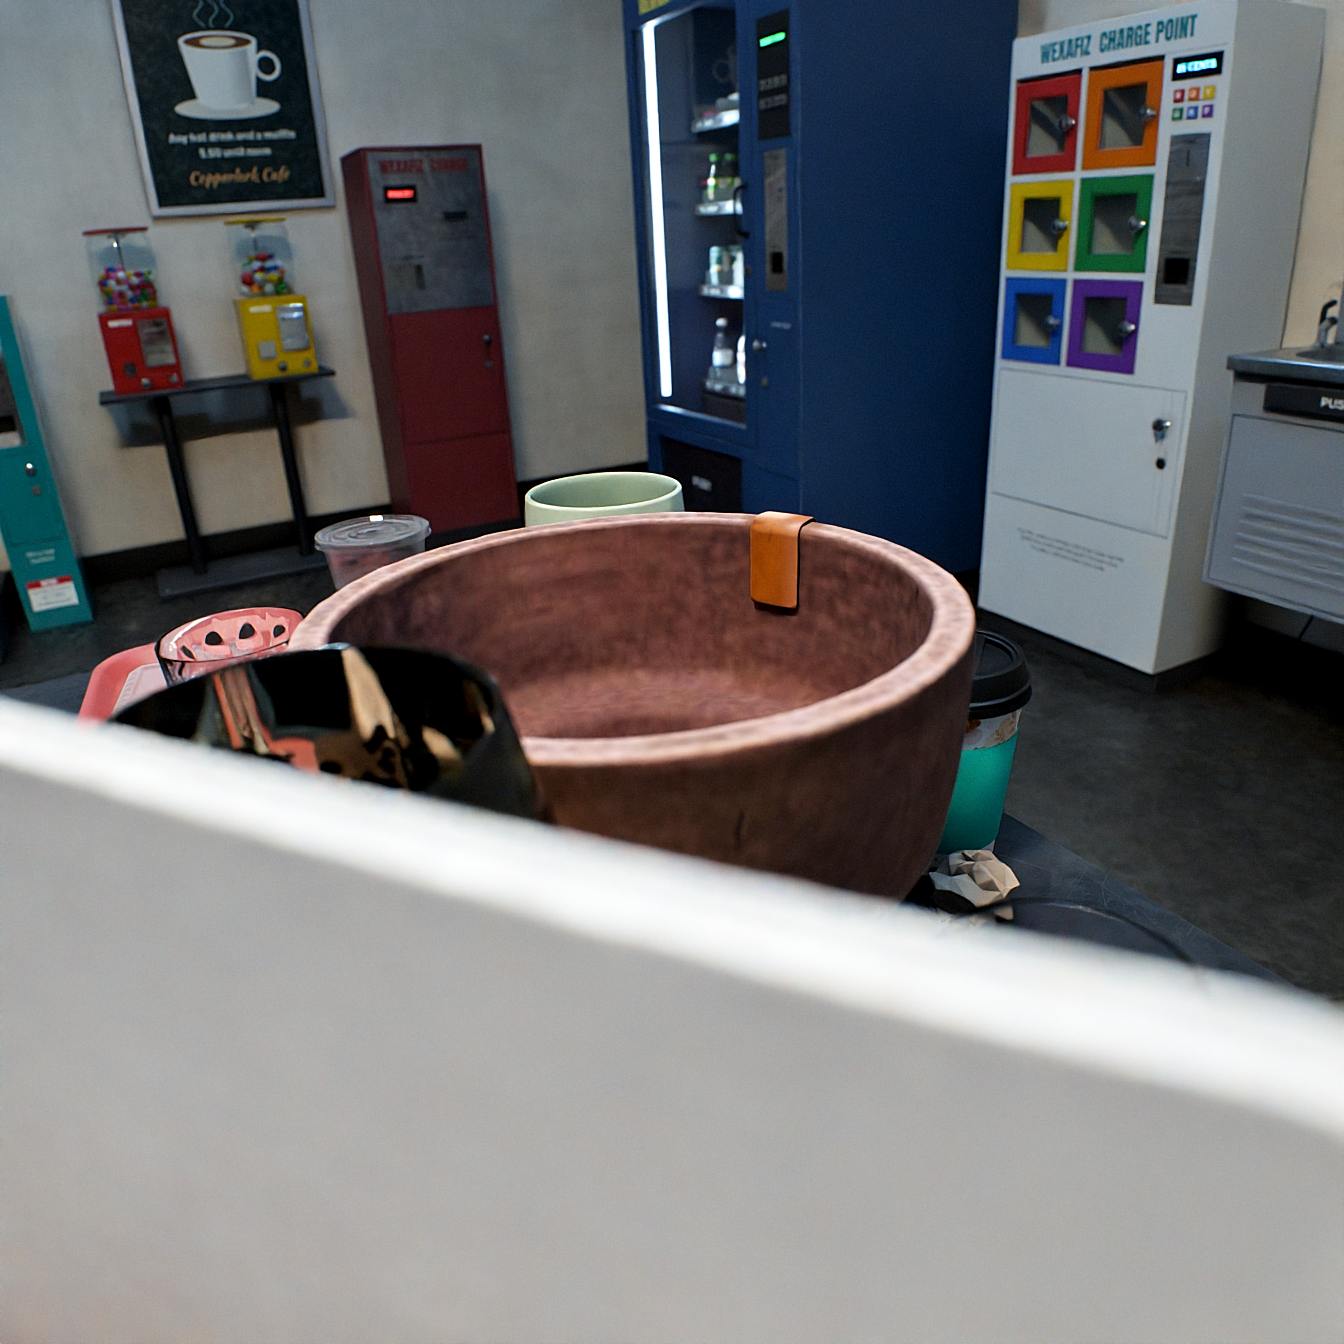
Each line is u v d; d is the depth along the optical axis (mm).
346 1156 126
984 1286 86
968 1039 78
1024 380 2570
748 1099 90
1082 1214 79
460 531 3986
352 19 3553
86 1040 148
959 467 3073
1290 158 2065
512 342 4249
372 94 3672
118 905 128
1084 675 2585
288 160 3606
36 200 3289
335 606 470
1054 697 2476
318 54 3541
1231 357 1958
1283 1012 72
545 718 568
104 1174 165
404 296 3585
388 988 108
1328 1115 66
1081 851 1870
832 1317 97
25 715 134
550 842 99
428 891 99
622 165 4211
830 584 537
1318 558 1923
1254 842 1860
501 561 560
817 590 546
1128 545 2406
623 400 4581
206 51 3364
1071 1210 79
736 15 2553
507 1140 109
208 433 3805
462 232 3604
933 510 3081
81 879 130
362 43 3596
